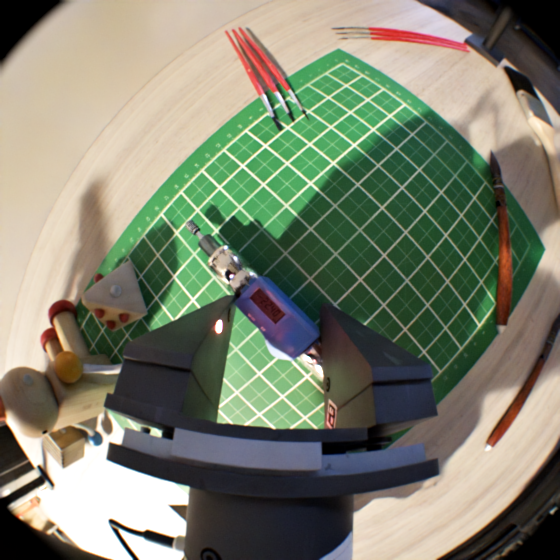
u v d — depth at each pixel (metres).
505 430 0.136
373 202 0.171
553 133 0.127
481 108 0.159
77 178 0.213
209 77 0.195
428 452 0.160
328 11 0.182
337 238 0.173
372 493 0.164
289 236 0.177
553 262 0.146
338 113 0.175
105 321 0.168
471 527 0.139
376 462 0.057
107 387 0.168
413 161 0.167
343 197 0.173
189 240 0.187
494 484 0.142
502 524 0.109
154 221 0.192
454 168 0.162
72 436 0.180
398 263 0.167
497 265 0.156
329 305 0.157
